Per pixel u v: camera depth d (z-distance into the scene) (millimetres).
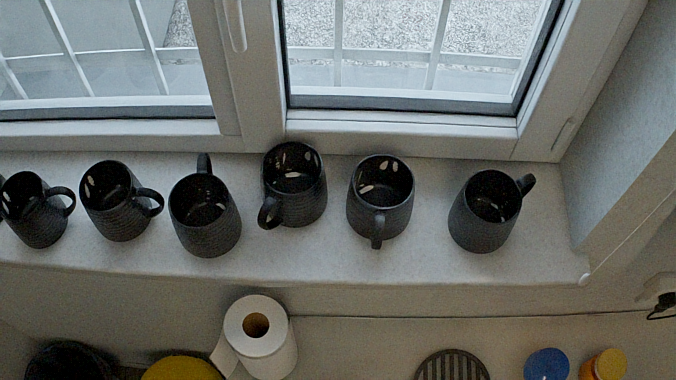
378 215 774
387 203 870
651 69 594
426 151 853
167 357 1475
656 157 596
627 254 853
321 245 848
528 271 829
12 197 821
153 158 912
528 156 853
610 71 699
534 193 887
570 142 854
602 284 980
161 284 1023
